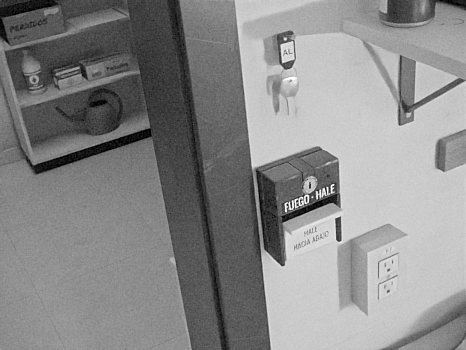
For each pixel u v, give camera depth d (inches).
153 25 29.24
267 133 32.22
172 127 31.51
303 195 32.50
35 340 93.40
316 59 31.83
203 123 29.59
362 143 35.50
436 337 43.79
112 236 113.08
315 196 32.91
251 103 31.07
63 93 129.56
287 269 36.65
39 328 95.42
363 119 34.84
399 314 43.25
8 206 124.67
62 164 136.03
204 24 27.67
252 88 30.76
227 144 30.67
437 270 43.29
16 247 113.09
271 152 32.81
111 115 138.04
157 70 30.71
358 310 41.06
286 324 38.43
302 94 32.27
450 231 42.27
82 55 136.43
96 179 130.02
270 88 31.24
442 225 41.63
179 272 38.83
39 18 121.53
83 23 128.04
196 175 31.13
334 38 31.83
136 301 98.32
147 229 113.82
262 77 30.78
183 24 27.23
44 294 101.77
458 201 41.42
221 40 28.35
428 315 44.86
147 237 111.83
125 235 112.95
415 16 29.07
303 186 32.18
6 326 96.46
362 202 37.34
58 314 97.57
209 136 30.02
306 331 39.52
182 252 36.94
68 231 115.66
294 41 30.01
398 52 28.78
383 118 35.50
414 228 40.44
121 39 139.01
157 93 31.77
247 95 30.78
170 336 91.47
